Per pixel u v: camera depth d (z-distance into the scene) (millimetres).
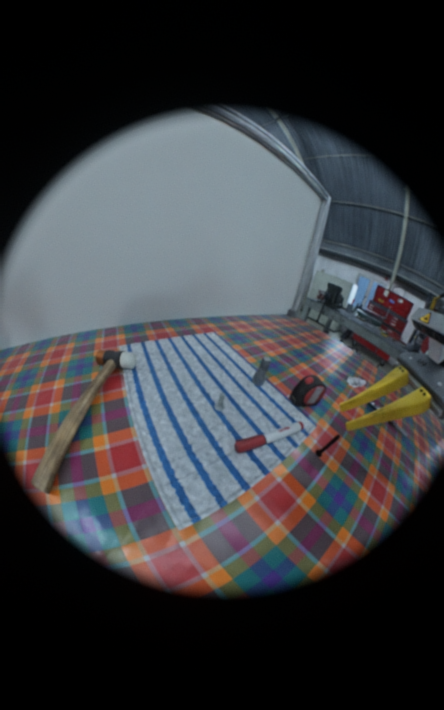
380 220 1870
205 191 363
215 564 83
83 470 131
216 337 510
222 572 75
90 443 167
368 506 130
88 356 314
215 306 650
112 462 159
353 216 2363
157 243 395
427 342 2176
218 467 192
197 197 366
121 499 123
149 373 318
